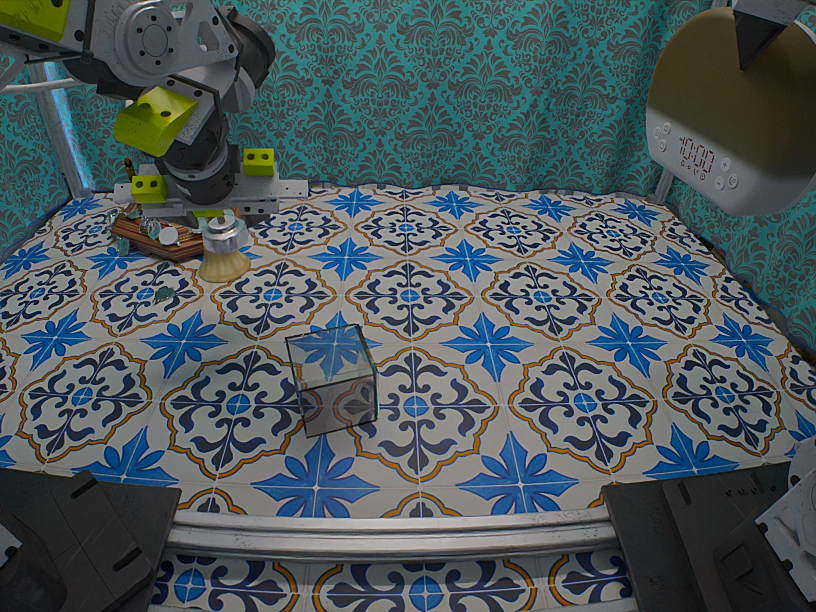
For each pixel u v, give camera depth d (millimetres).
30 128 732
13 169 715
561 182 947
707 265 744
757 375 534
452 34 752
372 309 615
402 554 339
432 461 435
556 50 762
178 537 329
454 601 331
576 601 329
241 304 612
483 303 634
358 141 869
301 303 619
